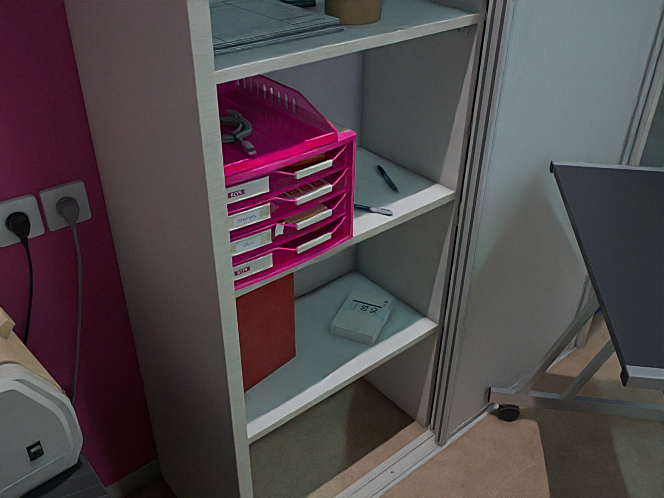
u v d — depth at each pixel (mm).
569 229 1754
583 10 1331
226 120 1152
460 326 1561
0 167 1109
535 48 1278
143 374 1493
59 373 1372
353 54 1504
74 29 1058
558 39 1317
